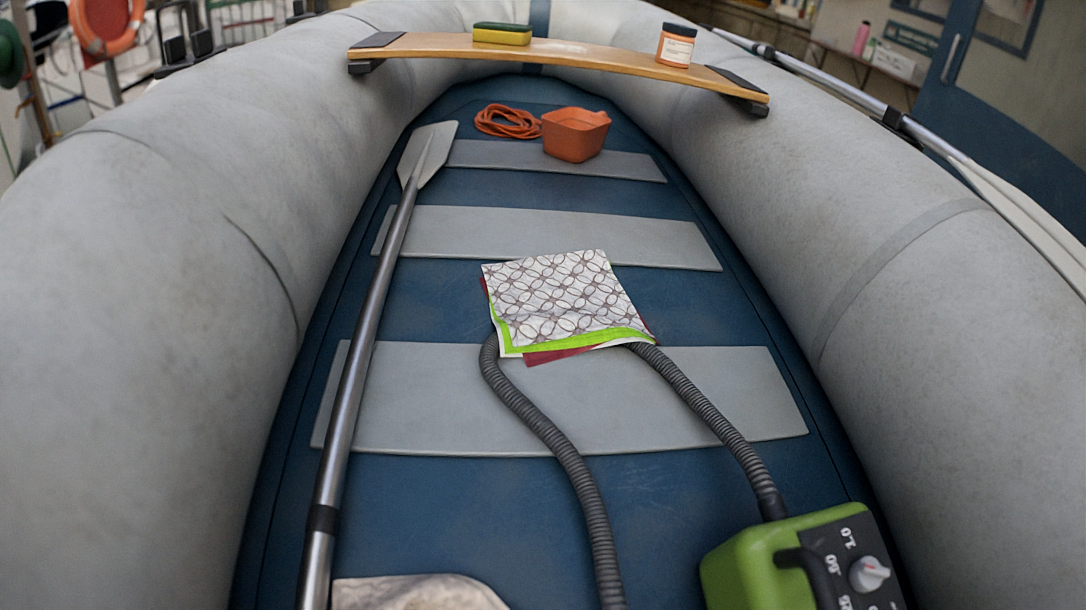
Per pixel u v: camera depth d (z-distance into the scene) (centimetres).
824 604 21.7
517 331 57.4
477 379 54.0
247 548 33.7
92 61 140.7
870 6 173.9
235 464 27.0
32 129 102.7
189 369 23.9
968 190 39.8
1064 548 14.4
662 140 112.8
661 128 109.1
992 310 29.0
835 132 55.5
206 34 39.6
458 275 70.0
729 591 30.3
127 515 15.6
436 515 41.3
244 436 29.0
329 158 49.7
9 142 166.5
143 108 27.0
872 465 41.8
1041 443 20.4
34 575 8.6
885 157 47.5
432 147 99.9
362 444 45.0
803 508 44.9
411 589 31.8
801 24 256.7
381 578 35.0
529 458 47.8
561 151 104.6
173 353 22.9
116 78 167.8
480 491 44.0
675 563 39.7
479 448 46.9
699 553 40.6
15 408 11.3
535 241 77.9
